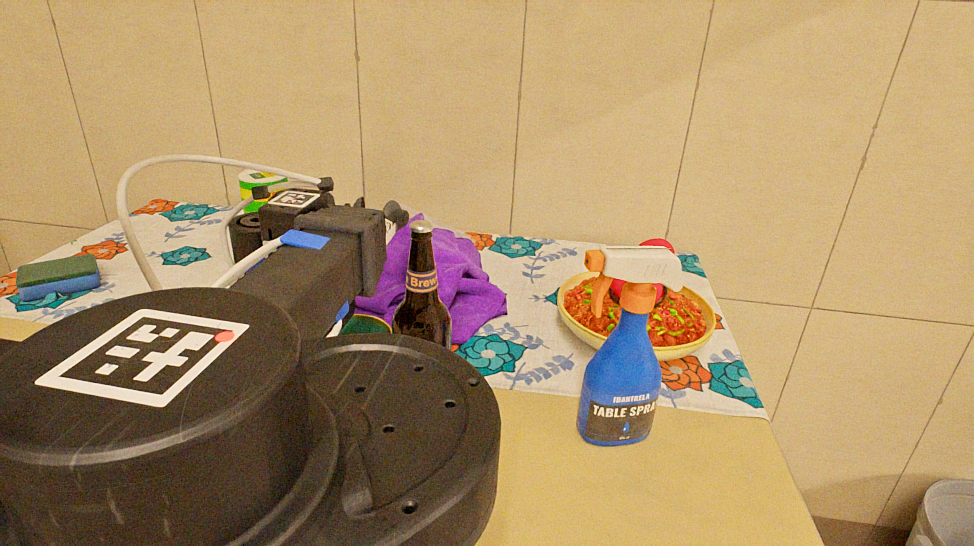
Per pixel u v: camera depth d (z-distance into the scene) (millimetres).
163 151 1150
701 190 1024
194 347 167
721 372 724
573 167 1040
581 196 1062
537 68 974
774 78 927
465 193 1094
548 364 723
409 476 212
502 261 984
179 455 137
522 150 1040
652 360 565
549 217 1090
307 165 1117
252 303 191
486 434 230
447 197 1103
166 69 1073
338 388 256
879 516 1288
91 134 1157
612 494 542
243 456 150
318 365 270
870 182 976
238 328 177
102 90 1111
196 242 997
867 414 1177
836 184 985
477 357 729
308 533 170
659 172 1021
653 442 608
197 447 139
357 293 408
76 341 167
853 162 966
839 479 1260
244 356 164
